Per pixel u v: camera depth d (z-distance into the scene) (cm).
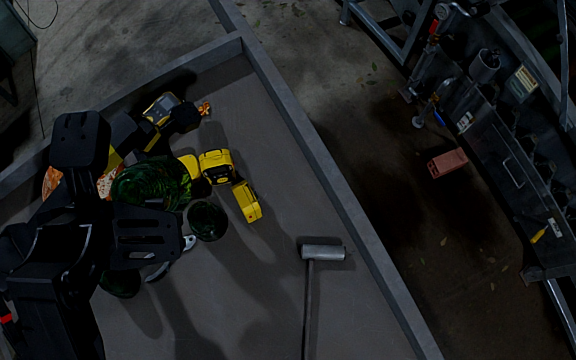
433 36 121.2
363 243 70.4
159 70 82.7
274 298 73.1
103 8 191.6
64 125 24.2
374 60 178.0
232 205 79.4
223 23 99.6
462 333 134.6
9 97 159.1
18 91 171.7
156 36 182.1
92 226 22.4
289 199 80.1
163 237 29.2
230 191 80.4
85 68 175.6
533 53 90.3
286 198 80.2
